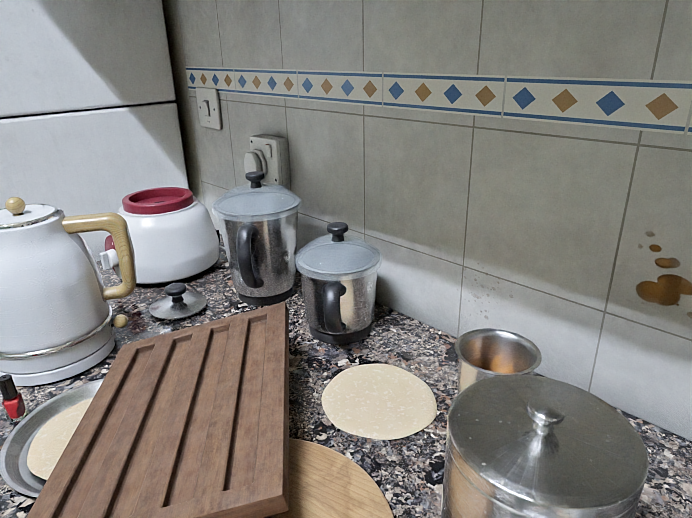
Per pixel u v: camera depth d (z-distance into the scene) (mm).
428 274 796
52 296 663
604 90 540
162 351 675
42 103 989
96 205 1111
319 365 726
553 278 645
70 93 1018
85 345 712
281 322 668
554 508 320
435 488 522
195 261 978
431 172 735
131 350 699
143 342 712
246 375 593
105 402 595
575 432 374
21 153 986
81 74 1023
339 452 571
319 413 632
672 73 493
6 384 608
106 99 1068
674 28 481
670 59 490
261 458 451
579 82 555
